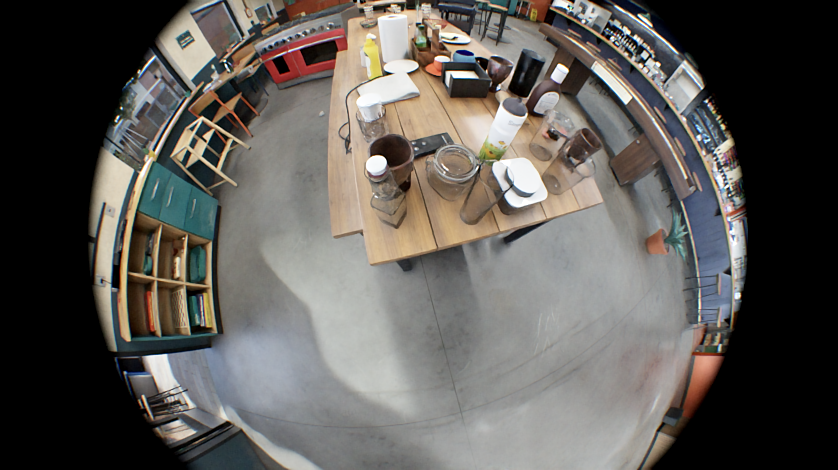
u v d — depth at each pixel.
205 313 0.879
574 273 1.144
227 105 1.164
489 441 0.818
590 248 1.191
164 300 0.587
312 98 1.655
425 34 0.623
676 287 1.007
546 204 0.470
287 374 0.959
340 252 1.197
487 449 0.793
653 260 1.136
